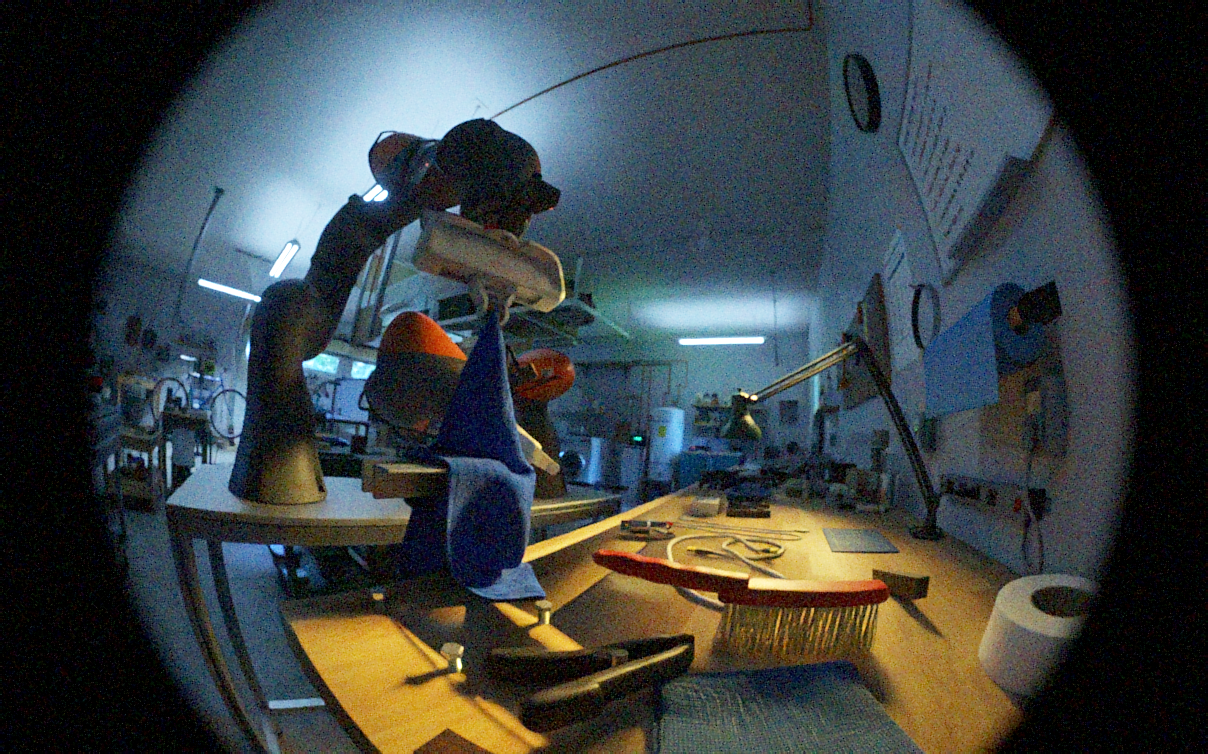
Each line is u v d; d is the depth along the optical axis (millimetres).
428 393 460
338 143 1482
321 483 552
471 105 1425
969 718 63
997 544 298
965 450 478
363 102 1213
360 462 1301
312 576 1209
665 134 1667
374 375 440
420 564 343
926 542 447
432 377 458
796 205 2098
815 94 1133
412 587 296
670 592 372
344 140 1473
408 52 969
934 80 288
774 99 1252
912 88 388
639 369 6273
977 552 329
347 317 5586
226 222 1855
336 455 1258
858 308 1268
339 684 124
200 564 845
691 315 4757
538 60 1166
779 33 849
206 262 2460
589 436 5819
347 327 6064
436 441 337
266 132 1099
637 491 5493
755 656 227
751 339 4349
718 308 4377
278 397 459
